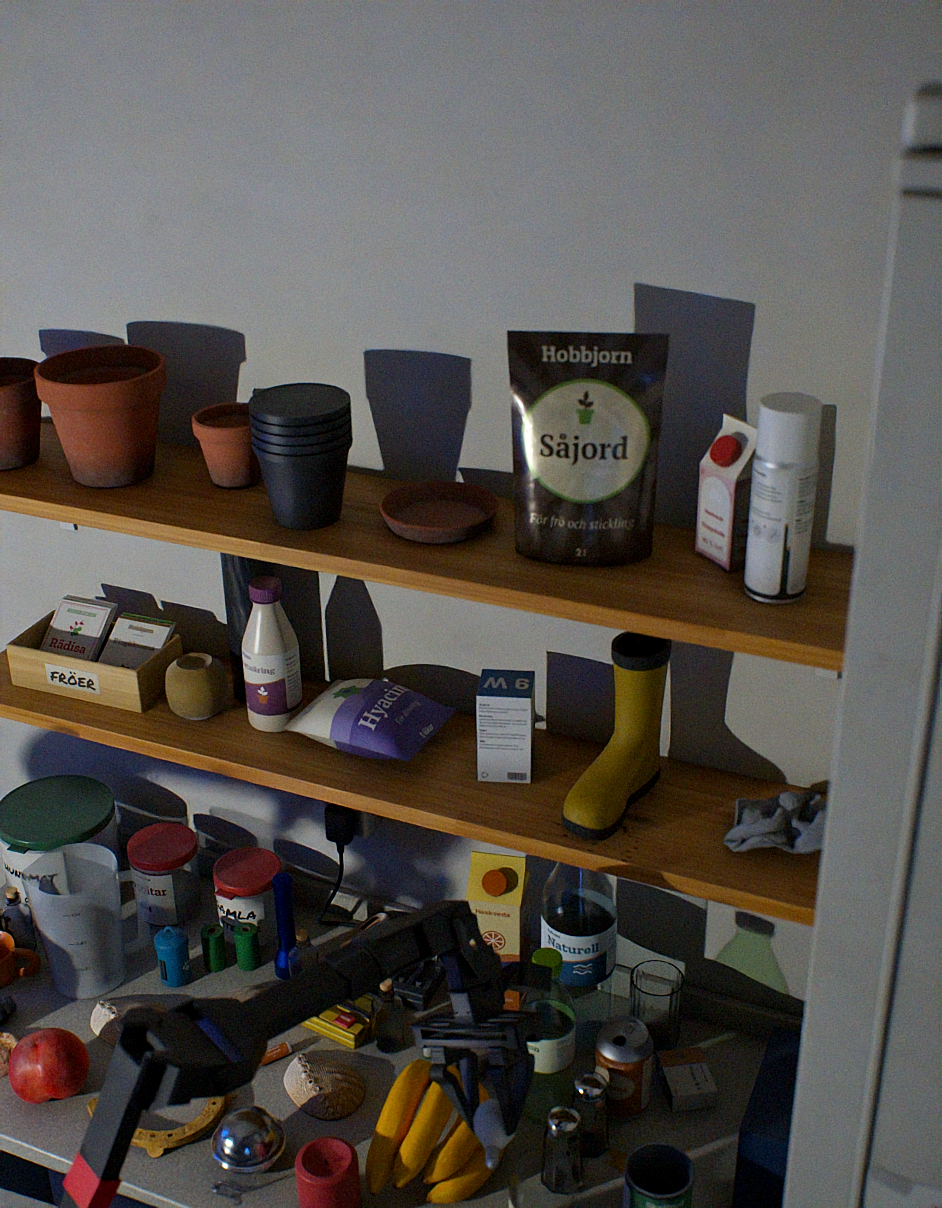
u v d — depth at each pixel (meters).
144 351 1.852
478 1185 1.720
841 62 1.420
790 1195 1.239
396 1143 1.714
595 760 1.736
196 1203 1.725
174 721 1.928
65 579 2.136
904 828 1.046
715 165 1.510
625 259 1.590
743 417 1.609
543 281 1.640
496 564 1.617
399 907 2.115
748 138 1.485
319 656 1.998
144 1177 1.760
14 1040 1.939
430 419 1.773
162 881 2.107
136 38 1.725
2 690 2.006
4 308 1.975
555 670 1.848
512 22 1.535
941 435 0.924
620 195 1.563
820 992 1.140
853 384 1.544
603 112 1.535
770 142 1.478
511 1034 1.505
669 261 1.571
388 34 1.596
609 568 1.602
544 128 1.568
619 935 1.983
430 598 1.882
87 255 1.882
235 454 1.781
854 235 1.481
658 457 1.577
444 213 1.655
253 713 1.894
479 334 1.699
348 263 1.732
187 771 2.196
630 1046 1.769
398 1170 1.686
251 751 1.863
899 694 1.009
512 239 1.634
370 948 1.498
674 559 1.618
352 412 1.815
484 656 1.885
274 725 1.890
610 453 1.557
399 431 1.798
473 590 1.584
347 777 1.808
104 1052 1.938
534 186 1.599
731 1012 1.937
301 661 2.015
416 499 1.751
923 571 0.966
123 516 1.749
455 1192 1.703
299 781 1.807
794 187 1.486
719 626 1.486
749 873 1.630
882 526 0.964
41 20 1.767
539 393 1.556
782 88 1.452
